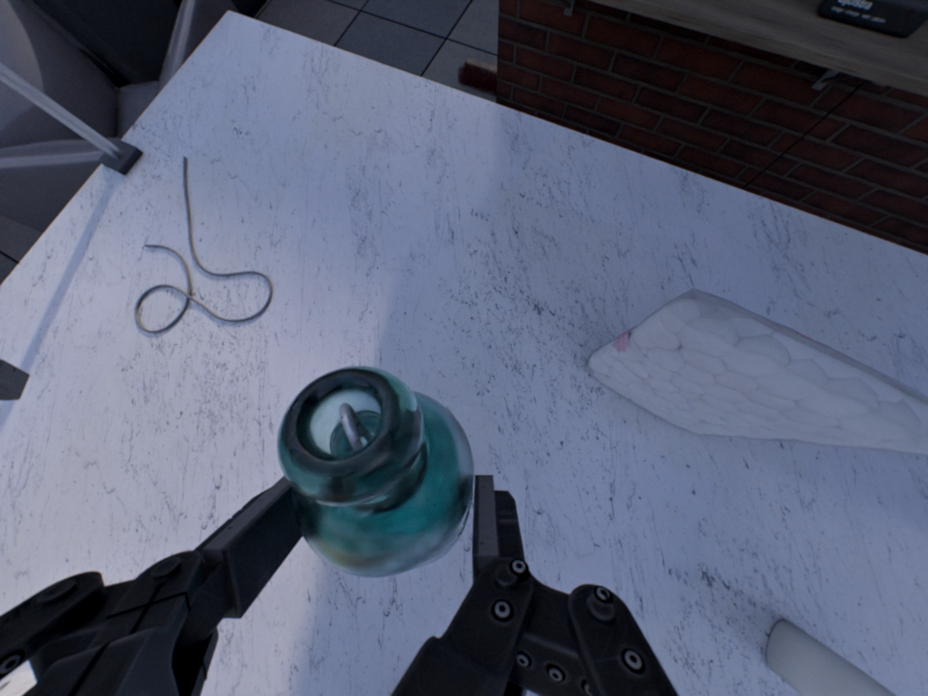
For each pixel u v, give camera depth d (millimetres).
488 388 460
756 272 469
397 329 489
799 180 1016
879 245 465
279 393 481
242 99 612
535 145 543
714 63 863
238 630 415
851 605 376
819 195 1027
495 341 475
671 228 494
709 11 606
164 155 596
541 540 413
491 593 63
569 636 59
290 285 519
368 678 394
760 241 479
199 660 69
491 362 468
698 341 231
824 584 382
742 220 488
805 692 323
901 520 390
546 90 1147
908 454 405
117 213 575
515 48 1070
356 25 1753
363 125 578
